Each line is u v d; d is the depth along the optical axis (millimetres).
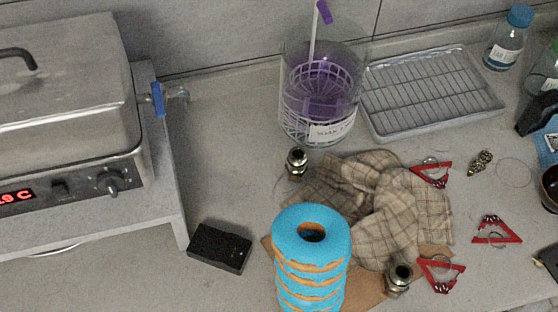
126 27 805
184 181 860
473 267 781
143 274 771
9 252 656
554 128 923
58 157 593
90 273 771
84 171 626
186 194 846
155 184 712
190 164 878
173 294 755
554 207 788
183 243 774
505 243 800
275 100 956
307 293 644
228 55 912
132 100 608
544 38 1051
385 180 816
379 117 913
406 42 979
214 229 783
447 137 914
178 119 930
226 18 843
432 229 809
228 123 926
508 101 960
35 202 652
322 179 854
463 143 907
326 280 619
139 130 621
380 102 951
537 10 1023
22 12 736
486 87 957
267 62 941
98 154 608
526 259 789
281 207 832
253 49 916
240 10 837
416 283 767
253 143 903
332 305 681
